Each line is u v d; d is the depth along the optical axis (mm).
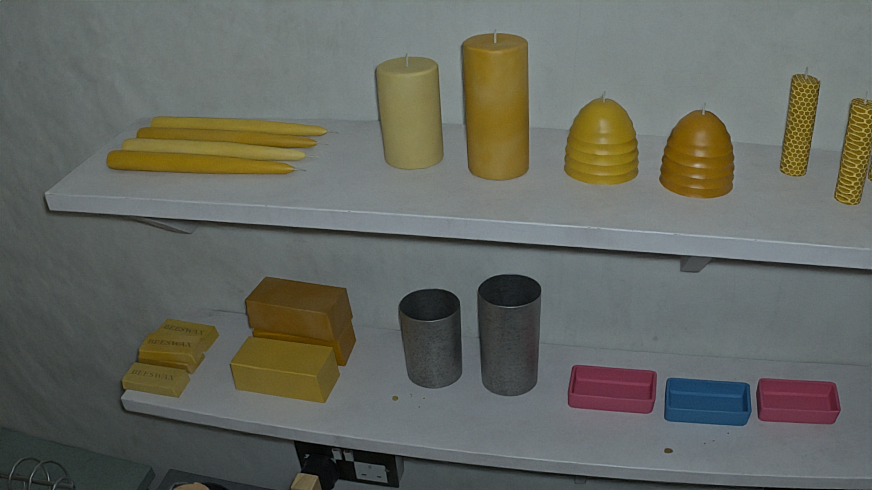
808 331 888
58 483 1219
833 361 904
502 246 916
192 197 726
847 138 632
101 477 1308
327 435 865
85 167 804
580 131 697
